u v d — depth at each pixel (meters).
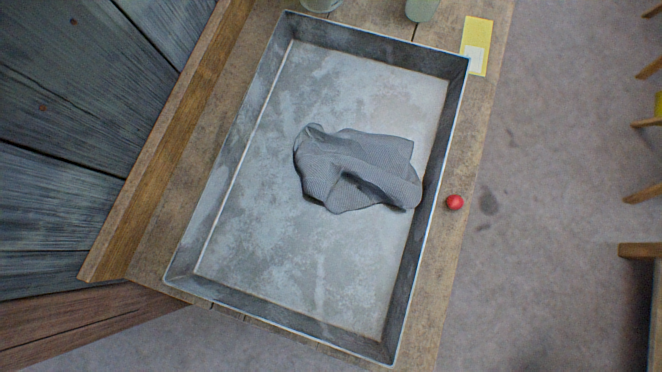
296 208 0.439
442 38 0.509
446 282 0.411
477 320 1.171
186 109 0.444
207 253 0.426
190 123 0.464
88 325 0.409
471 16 0.519
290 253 0.423
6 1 0.230
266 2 0.537
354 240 0.425
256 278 0.416
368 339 0.388
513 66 1.449
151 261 0.428
